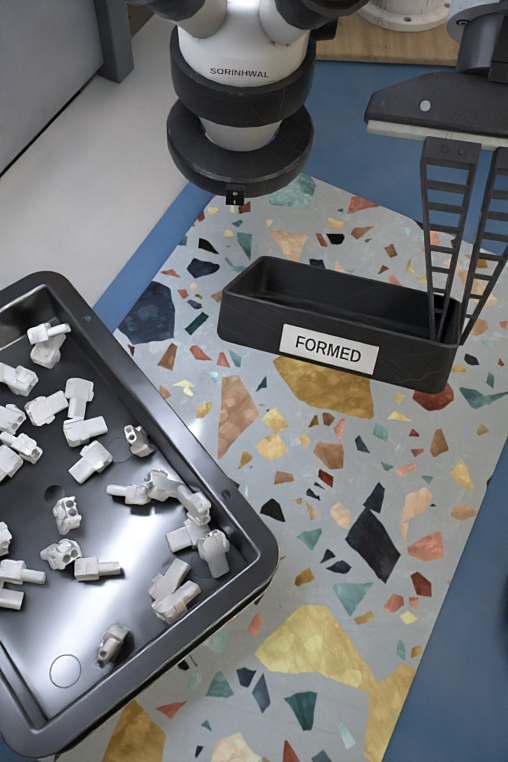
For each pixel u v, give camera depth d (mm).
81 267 624
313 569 506
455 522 526
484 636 491
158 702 462
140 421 529
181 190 669
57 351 553
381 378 371
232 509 465
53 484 512
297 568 506
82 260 628
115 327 595
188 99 403
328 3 280
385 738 457
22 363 557
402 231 651
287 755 451
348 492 533
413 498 533
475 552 518
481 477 543
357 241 644
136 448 511
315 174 682
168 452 507
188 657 476
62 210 653
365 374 373
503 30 358
